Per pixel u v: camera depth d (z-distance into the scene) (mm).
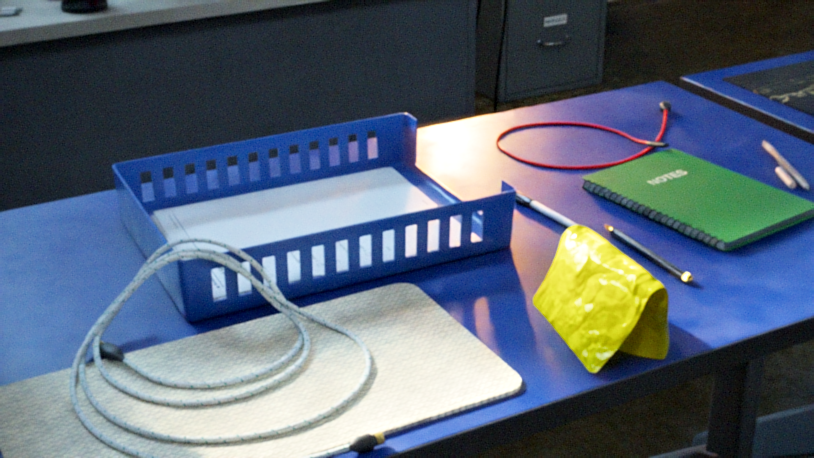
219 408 933
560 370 988
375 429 906
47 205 1298
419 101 2458
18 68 2034
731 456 1551
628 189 1299
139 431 898
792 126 1517
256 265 1052
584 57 3947
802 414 1719
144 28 2116
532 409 938
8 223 1257
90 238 1222
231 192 1304
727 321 1061
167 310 1084
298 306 1090
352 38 2327
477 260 1172
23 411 930
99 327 1012
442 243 1152
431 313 1068
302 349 1013
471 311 1079
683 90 1637
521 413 933
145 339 1037
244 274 1042
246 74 2246
